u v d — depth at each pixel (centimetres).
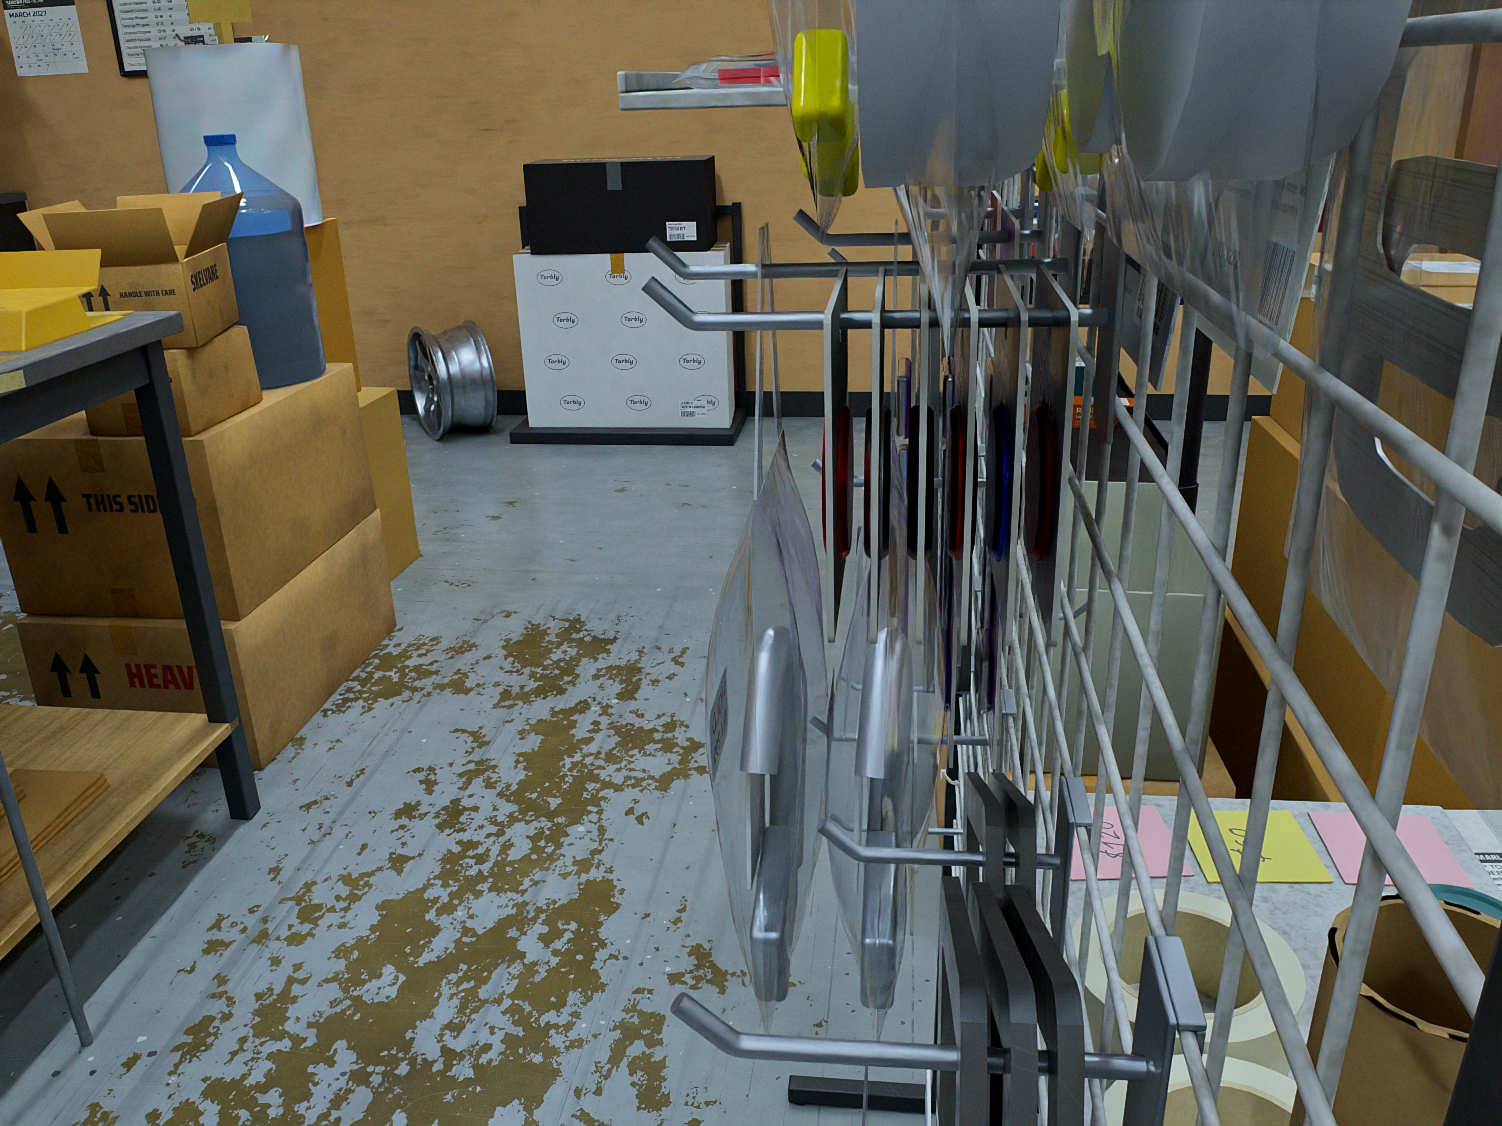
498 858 199.9
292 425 235.7
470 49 418.9
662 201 399.1
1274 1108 50.3
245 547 219.4
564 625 285.6
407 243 448.4
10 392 147.2
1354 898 17.3
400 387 470.8
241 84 255.8
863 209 423.8
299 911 187.8
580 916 185.4
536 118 425.3
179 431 188.0
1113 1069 28.3
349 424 260.5
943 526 60.7
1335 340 19.0
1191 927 62.2
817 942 178.4
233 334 219.1
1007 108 12.3
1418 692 15.7
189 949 179.7
